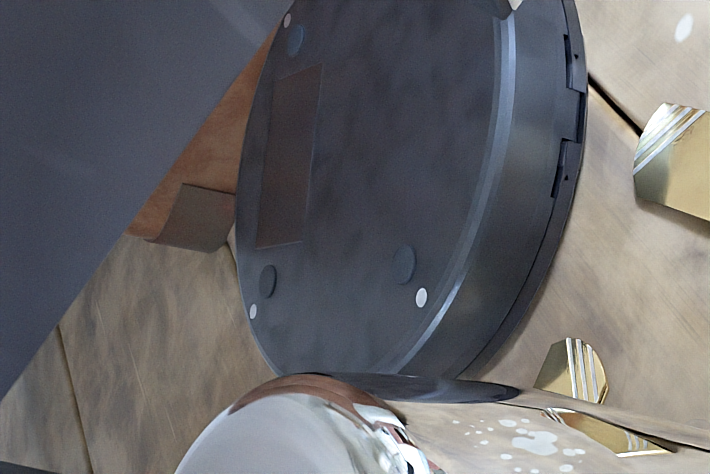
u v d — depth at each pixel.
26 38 0.065
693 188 0.249
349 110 0.321
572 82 0.279
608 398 0.265
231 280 0.437
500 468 0.138
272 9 0.082
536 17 0.277
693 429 0.183
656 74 0.269
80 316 0.573
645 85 0.271
